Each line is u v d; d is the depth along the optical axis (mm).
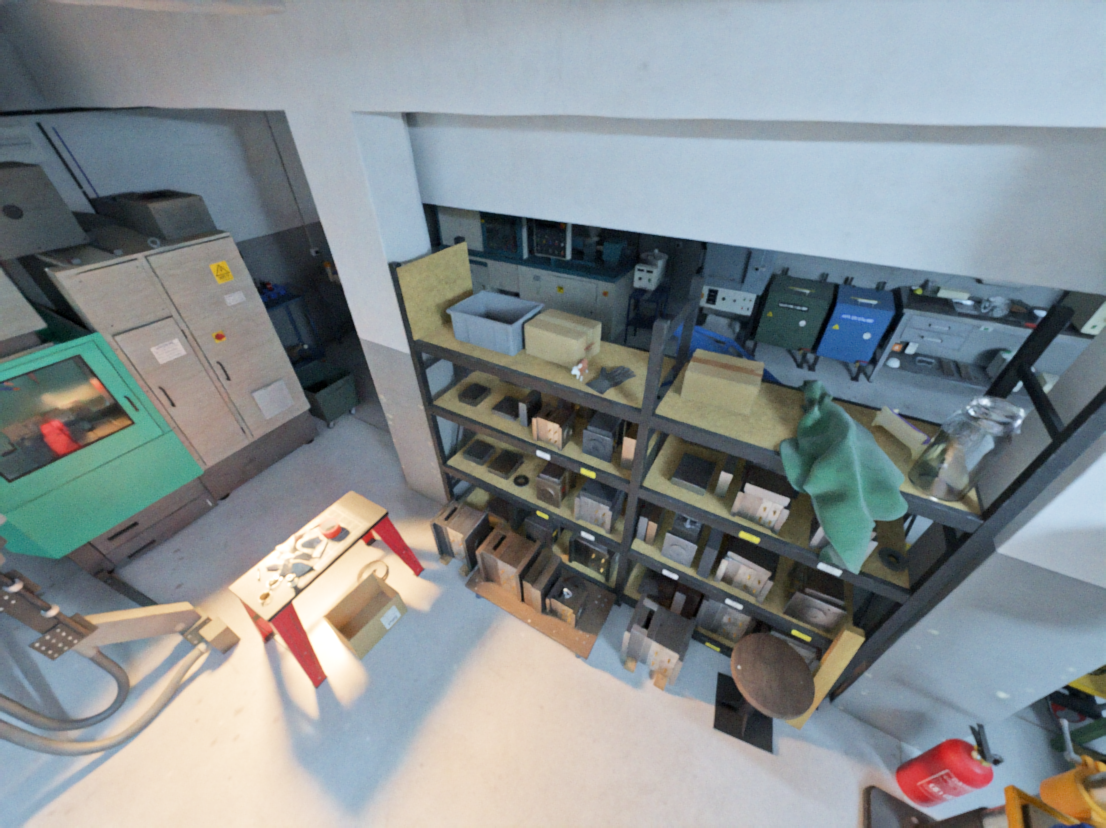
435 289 2231
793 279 4725
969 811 1537
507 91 1337
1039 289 3942
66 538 2507
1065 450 1074
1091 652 1364
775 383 1868
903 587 1562
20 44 2697
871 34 897
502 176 2036
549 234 4731
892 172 1346
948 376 4223
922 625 1634
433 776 1975
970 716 1756
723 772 1975
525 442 2219
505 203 2107
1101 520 1158
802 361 4711
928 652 1688
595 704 2197
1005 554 1334
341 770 1996
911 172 1325
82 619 1947
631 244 5659
